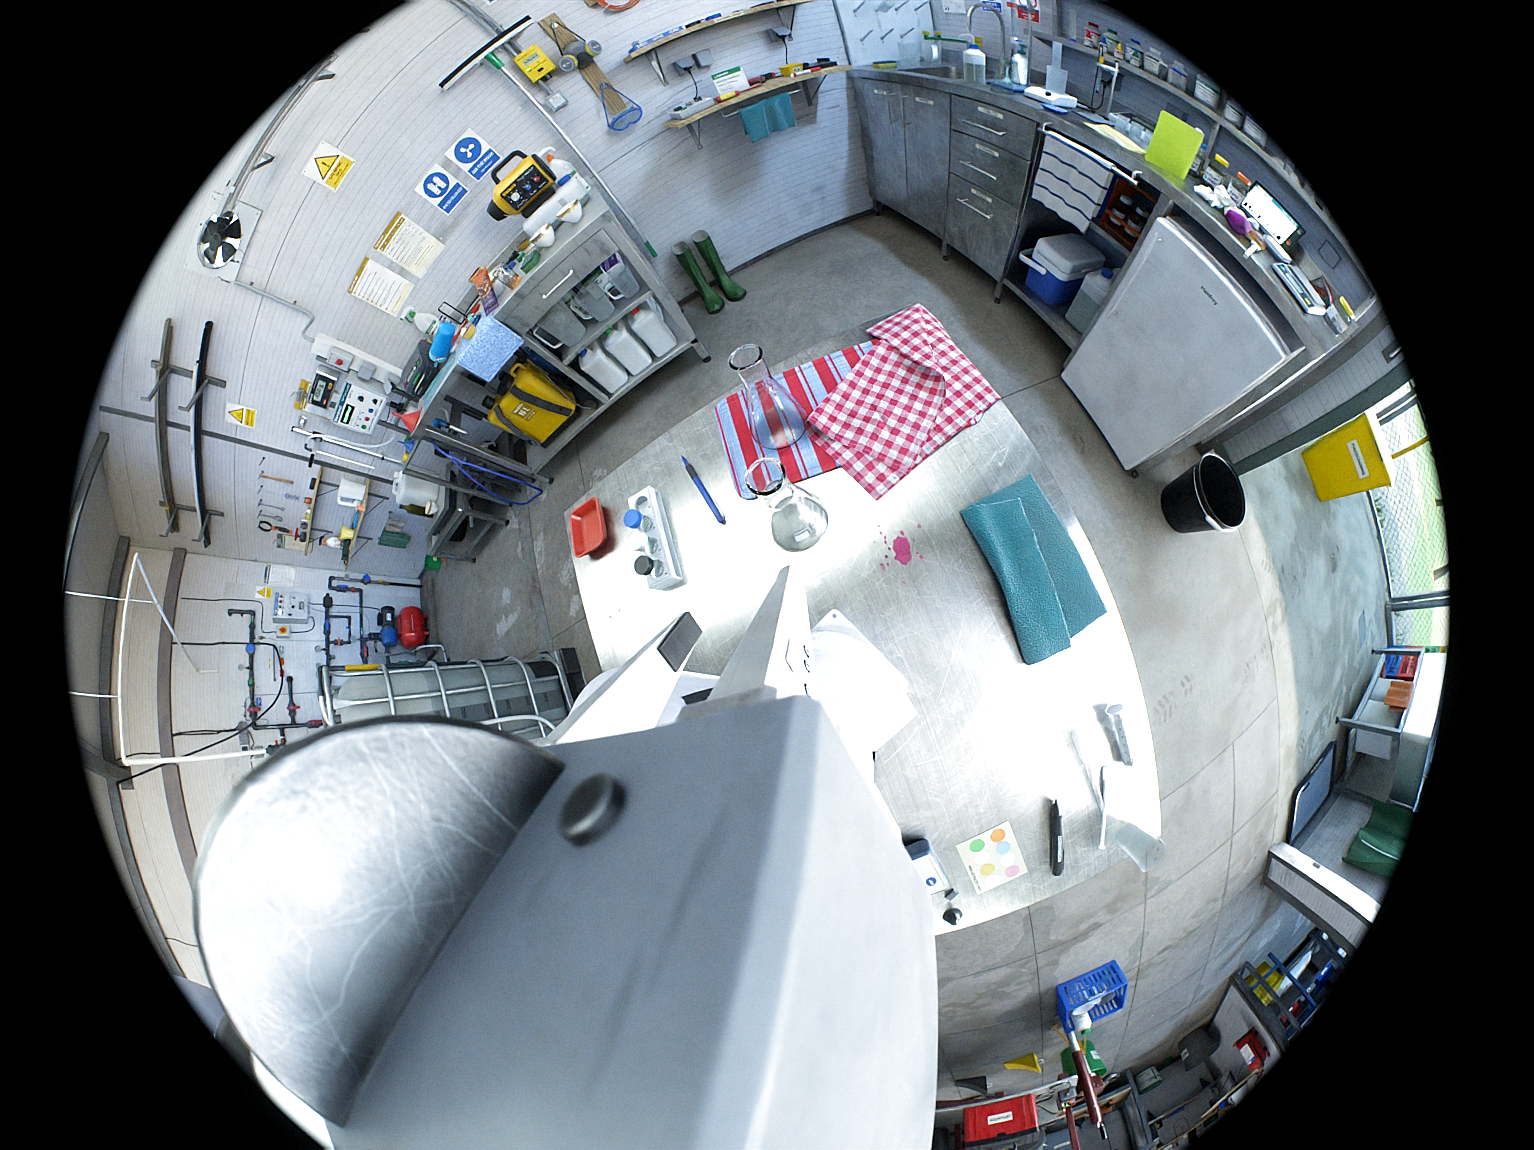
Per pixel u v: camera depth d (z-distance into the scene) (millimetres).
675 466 473
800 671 78
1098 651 270
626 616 485
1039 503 301
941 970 856
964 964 826
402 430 1160
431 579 2420
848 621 372
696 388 1435
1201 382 314
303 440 793
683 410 1449
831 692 154
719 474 446
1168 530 709
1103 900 651
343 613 1683
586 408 1384
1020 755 296
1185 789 585
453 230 577
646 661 120
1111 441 761
